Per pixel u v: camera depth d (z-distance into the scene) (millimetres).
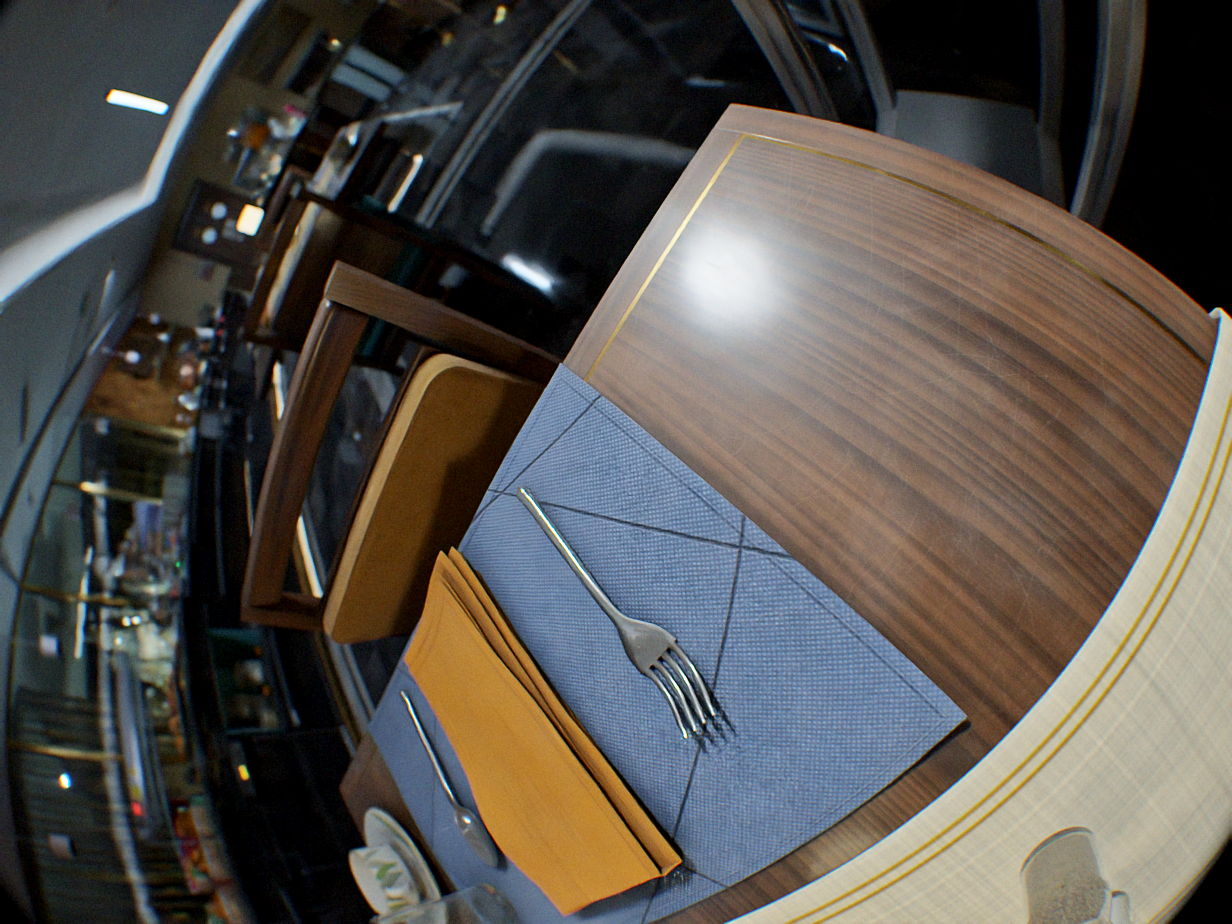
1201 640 53
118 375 3506
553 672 267
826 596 178
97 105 1134
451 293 1818
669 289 263
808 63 383
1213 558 57
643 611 236
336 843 1328
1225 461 57
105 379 3284
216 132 4059
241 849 999
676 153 1256
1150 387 92
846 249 197
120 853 754
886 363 180
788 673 182
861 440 183
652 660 223
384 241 1037
